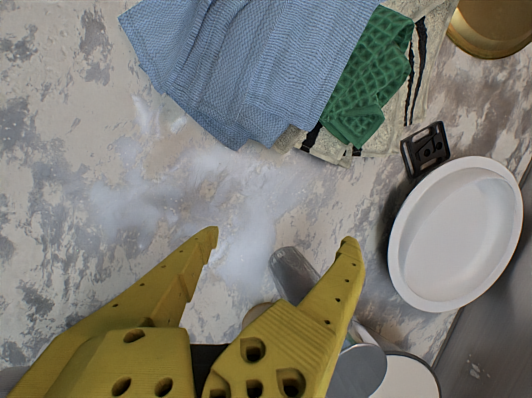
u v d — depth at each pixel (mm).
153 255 235
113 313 71
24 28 177
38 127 192
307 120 193
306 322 58
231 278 260
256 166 241
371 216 287
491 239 322
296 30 166
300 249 273
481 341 326
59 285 220
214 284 257
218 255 251
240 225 250
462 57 270
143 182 219
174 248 239
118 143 208
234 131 212
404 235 259
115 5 187
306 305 74
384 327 330
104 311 72
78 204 210
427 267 309
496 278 317
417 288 306
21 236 205
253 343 52
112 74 196
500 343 308
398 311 331
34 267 212
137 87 202
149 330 55
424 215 249
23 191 198
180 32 182
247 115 200
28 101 187
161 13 186
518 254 316
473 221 311
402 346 348
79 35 186
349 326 77
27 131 191
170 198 228
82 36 186
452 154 296
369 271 304
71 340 59
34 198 202
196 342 267
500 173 280
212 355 56
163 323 77
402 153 275
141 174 217
